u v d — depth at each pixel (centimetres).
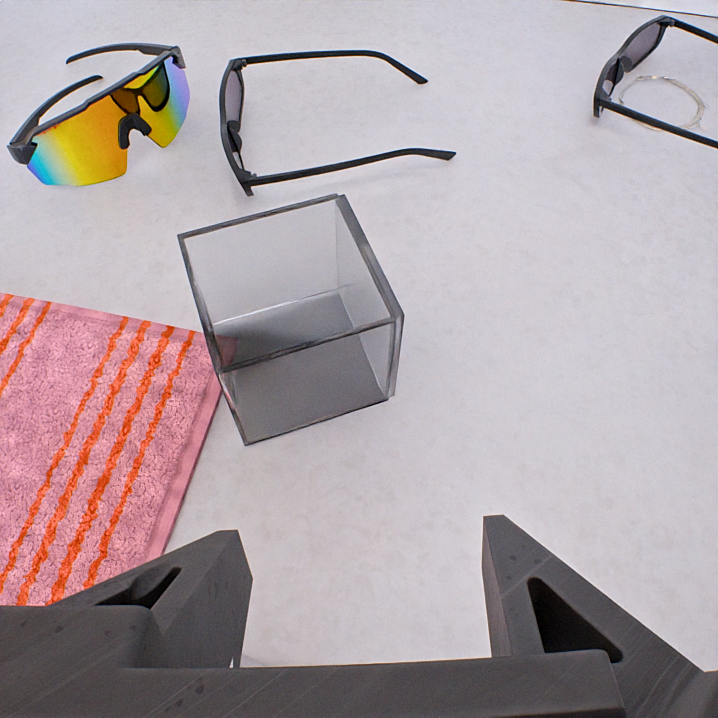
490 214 38.5
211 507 29.4
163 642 8.1
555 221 38.0
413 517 28.8
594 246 36.9
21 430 31.5
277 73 47.3
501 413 31.4
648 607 26.1
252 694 6.7
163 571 10.6
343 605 26.9
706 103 43.5
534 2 51.6
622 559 27.3
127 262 37.8
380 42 49.0
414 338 34.0
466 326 34.2
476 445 30.5
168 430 31.2
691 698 8.4
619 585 26.7
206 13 52.7
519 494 29.1
